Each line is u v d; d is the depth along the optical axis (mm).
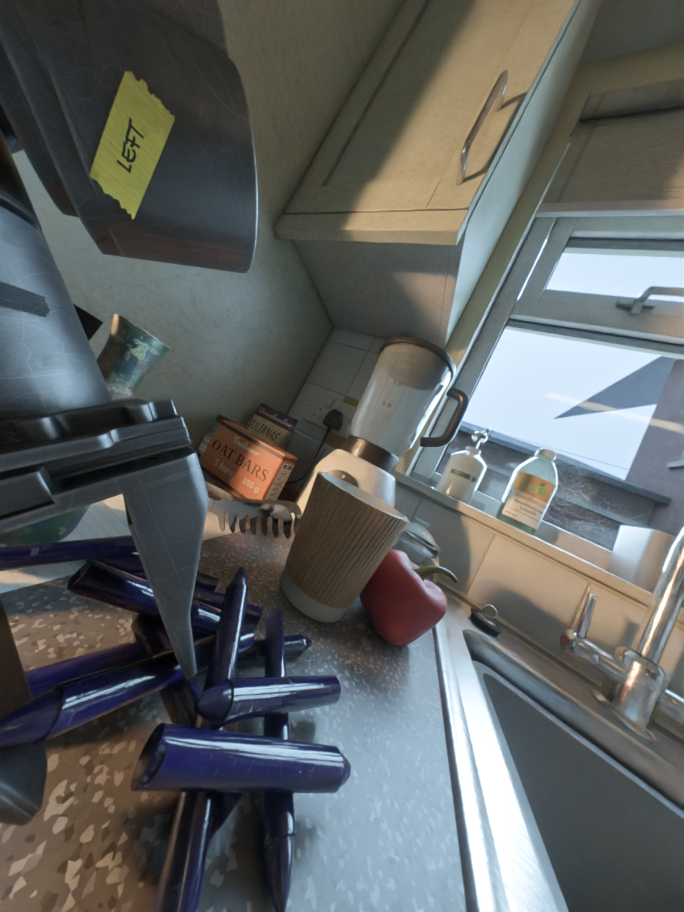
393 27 455
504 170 358
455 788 120
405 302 490
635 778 232
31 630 99
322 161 429
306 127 410
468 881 91
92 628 110
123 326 133
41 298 64
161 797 76
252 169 73
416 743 134
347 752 113
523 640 381
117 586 92
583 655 300
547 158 613
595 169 546
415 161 358
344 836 88
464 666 226
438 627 272
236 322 448
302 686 106
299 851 79
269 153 378
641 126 533
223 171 70
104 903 58
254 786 73
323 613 189
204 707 74
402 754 125
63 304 72
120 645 100
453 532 477
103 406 73
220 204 75
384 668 176
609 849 219
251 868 72
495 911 86
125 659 98
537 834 142
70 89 52
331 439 627
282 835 74
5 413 58
